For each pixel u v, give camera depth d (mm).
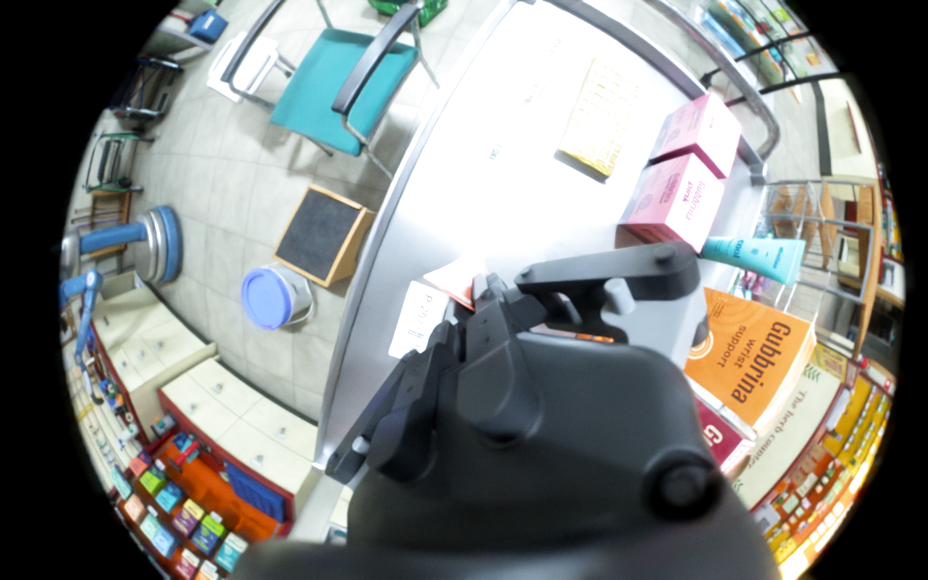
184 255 1043
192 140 821
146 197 853
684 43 773
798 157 918
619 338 51
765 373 114
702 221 169
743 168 221
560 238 249
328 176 1004
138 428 471
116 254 841
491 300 86
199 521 429
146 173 787
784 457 758
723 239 194
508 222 243
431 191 232
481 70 197
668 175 181
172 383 794
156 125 668
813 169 924
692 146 158
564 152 212
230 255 1076
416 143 198
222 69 430
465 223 242
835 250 1159
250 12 551
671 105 203
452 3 757
